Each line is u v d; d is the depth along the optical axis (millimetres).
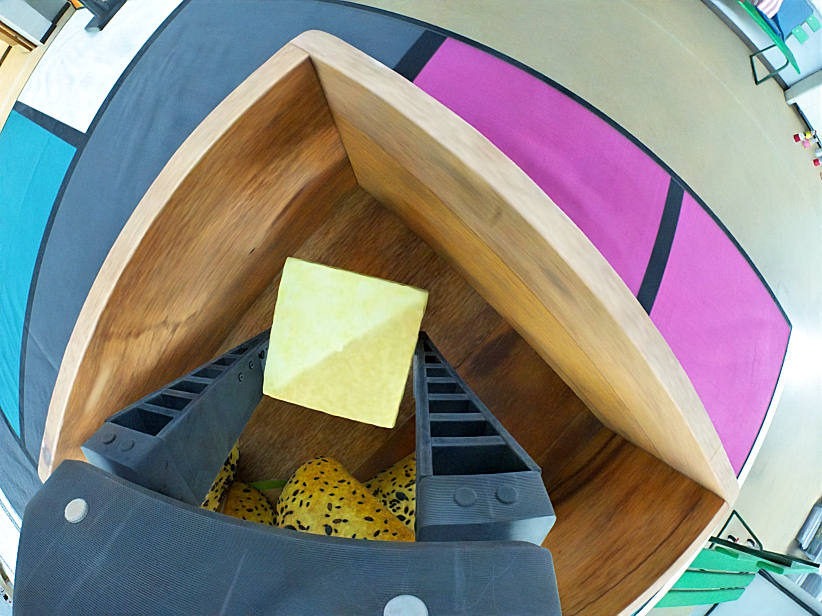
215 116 67
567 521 142
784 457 1079
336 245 177
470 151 67
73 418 76
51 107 179
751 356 188
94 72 179
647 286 186
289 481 140
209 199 83
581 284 70
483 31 1014
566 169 184
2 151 179
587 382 136
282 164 102
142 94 181
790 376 1060
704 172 1029
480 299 178
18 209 182
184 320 120
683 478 99
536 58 1018
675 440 86
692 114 1020
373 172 132
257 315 178
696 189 1032
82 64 178
